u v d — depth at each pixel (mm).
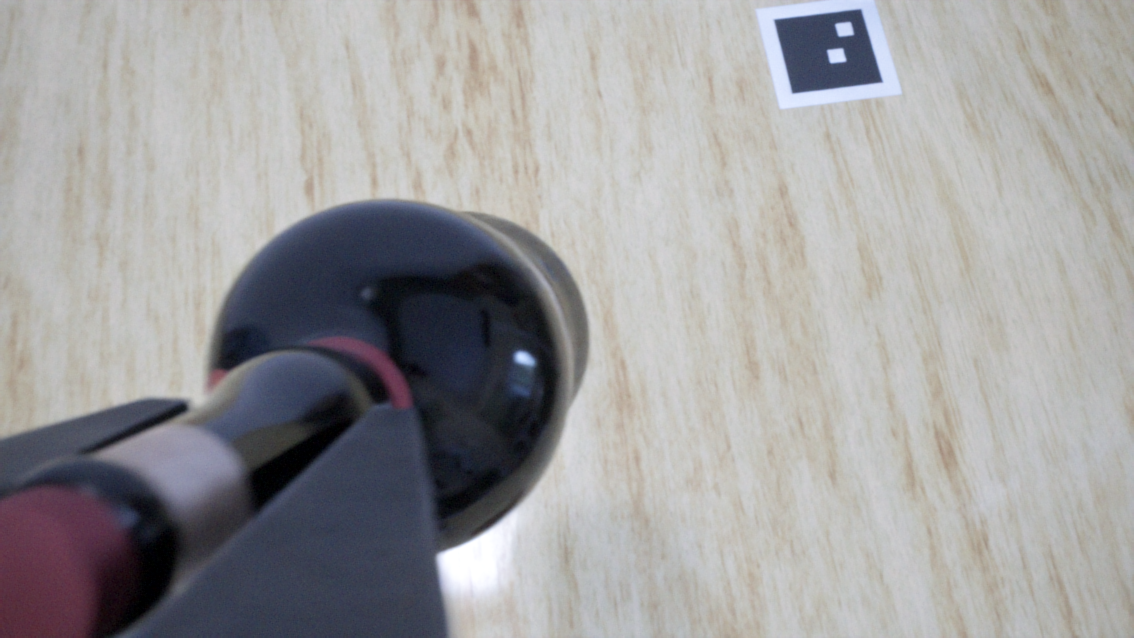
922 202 476
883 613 406
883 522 420
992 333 450
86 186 498
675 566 417
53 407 454
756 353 451
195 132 508
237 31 531
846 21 517
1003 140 487
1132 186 475
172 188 496
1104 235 466
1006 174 480
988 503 421
